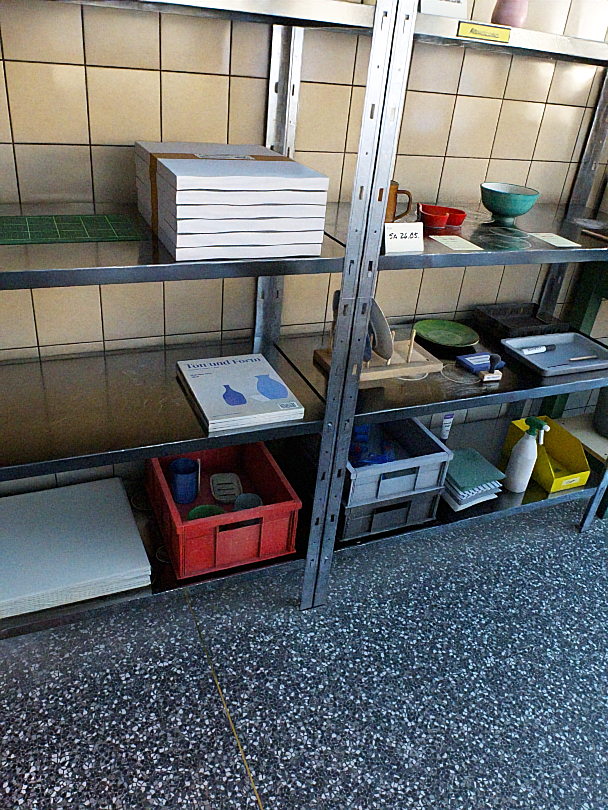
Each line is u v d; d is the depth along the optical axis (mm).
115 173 1357
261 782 1249
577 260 1413
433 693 1464
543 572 1854
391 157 1098
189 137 1381
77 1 1162
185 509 1647
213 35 1297
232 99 1376
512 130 1701
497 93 1626
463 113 1617
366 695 1444
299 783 1254
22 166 1278
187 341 1630
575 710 1455
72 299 1457
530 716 1432
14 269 954
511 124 1690
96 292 1471
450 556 1879
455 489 1770
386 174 1112
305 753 1310
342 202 1587
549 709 1452
